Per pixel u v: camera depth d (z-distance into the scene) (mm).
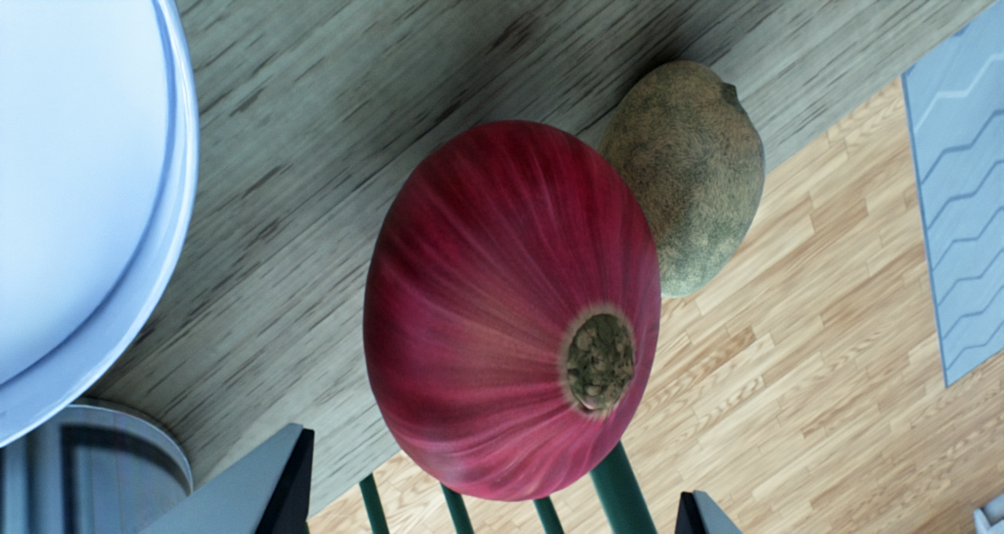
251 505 125
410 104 249
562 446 212
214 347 276
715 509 147
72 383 116
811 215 1687
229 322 272
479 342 200
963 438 2519
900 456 2444
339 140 248
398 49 238
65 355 118
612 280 209
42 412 116
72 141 102
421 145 259
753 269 1722
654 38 265
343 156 252
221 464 308
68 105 99
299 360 292
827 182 1646
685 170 244
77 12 94
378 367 215
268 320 277
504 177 208
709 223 245
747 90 291
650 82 256
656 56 270
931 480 2613
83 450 260
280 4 219
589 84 267
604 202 214
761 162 248
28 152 101
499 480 215
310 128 243
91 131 102
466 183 208
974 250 1949
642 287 217
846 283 1861
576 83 265
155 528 117
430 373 204
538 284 202
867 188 1698
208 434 297
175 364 275
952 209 1828
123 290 116
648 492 2082
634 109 255
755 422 2065
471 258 201
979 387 2365
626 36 261
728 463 2133
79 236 109
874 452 2373
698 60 276
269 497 130
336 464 329
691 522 143
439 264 202
